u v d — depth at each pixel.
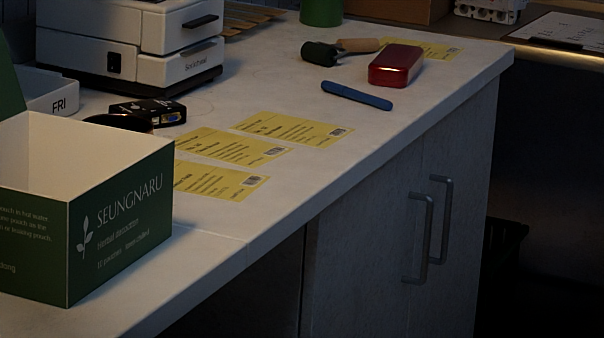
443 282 2.453
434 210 2.339
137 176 1.526
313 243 1.884
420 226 2.282
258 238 1.651
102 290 1.471
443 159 2.342
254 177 1.831
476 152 2.518
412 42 2.552
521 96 3.386
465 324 2.633
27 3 2.297
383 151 2.003
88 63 2.144
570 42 2.871
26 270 1.429
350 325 2.048
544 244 3.429
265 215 1.707
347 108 2.147
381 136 2.026
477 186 2.559
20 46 2.258
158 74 2.093
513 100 3.396
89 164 1.645
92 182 1.648
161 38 2.081
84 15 2.132
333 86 2.208
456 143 2.397
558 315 3.180
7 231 1.429
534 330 3.098
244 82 2.248
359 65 2.385
